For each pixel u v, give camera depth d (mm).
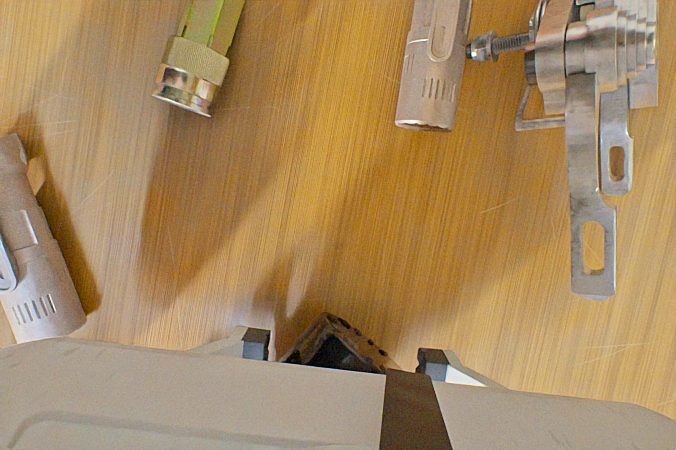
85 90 191
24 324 172
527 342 215
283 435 100
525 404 125
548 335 215
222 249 201
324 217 203
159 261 199
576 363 217
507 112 205
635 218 213
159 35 191
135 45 191
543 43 128
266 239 202
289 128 198
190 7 170
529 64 133
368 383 127
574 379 218
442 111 177
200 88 173
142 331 201
